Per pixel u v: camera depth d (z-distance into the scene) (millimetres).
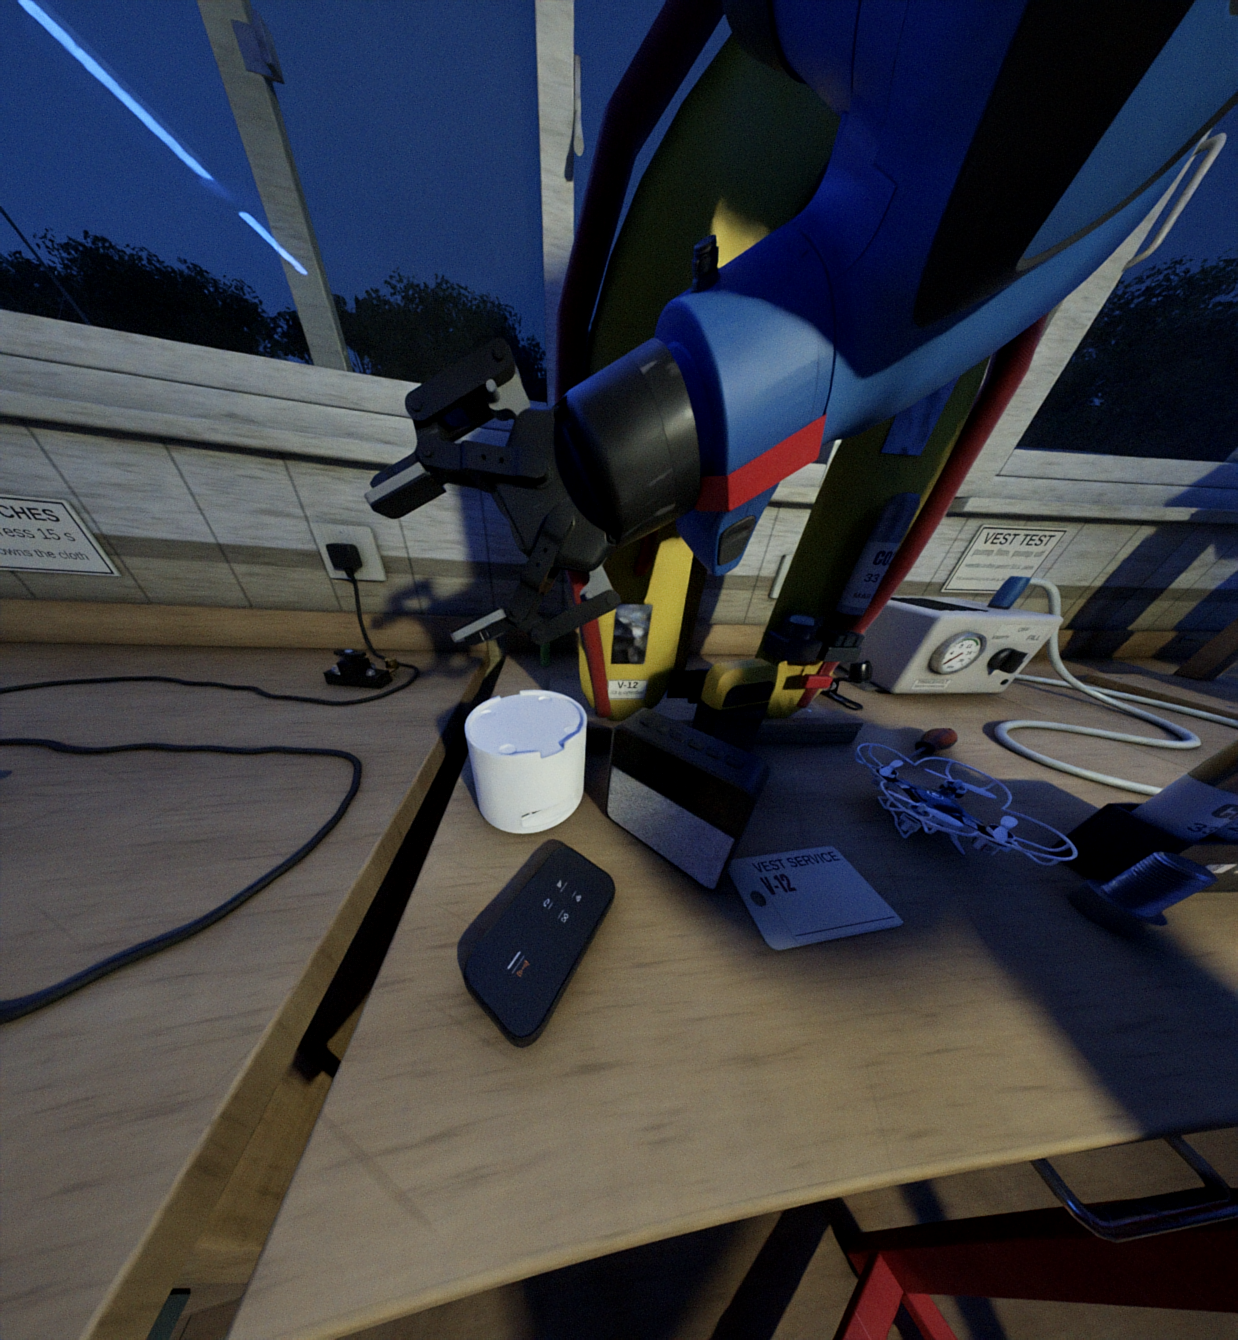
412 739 372
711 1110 153
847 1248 586
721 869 220
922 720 490
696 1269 565
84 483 460
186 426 423
